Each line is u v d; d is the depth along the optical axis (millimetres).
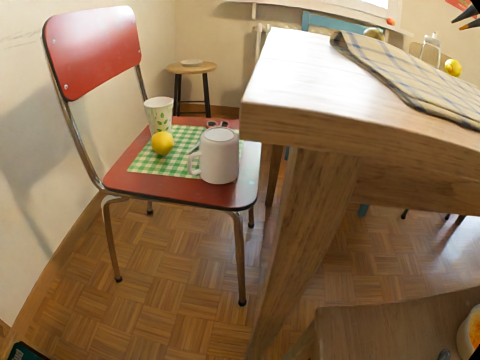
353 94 165
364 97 163
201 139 531
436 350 240
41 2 497
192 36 1672
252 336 438
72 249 902
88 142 978
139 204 1153
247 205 518
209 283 853
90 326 658
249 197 535
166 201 530
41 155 704
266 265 924
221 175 550
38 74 609
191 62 1558
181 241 998
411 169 198
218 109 1978
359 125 129
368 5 1299
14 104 538
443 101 183
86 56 472
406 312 311
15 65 498
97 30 494
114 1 883
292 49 324
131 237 993
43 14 530
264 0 1325
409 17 1265
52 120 733
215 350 654
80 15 422
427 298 324
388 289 809
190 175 586
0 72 448
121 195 554
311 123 134
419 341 263
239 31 1610
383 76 218
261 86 158
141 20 1170
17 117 563
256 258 949
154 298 785
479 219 1095
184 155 652
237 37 1638
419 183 204
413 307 316
